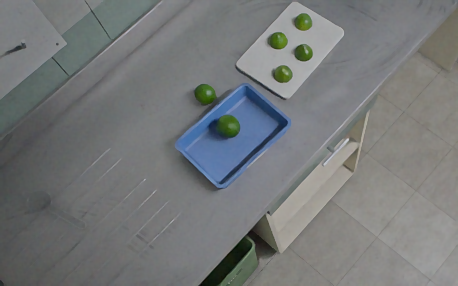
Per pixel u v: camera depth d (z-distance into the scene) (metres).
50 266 1.071
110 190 1.128
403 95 2.217
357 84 1.209
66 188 1.132
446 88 2.224
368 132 2.157
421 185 2.066
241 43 1.259
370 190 2.064
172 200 1.117
